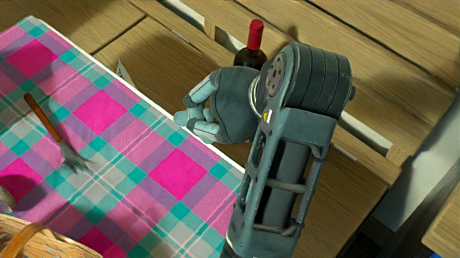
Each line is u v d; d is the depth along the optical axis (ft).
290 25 3.581
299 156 1.548
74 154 2.652
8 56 3.040
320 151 1.545
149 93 4.106
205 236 2.427
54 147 2.671
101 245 2.384
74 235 2.408
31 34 3.150
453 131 3.496
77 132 2.738
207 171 2.633
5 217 2.174
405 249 2.601
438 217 1.790
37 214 2.463
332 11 3.232
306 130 1.500
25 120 2.775
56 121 2.781
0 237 2.287
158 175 2.609
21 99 2.859
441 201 2.578
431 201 3.176
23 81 2.934
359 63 3.342
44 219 2.449
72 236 2.405
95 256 2.091
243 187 1.678
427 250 2.013
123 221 2.456
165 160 2.662
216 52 4.390
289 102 1.477
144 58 4.322
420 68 3.367
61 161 2.610
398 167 3.784
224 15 4.044
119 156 2.666
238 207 1.664
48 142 2.701
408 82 3.152
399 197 4.343
